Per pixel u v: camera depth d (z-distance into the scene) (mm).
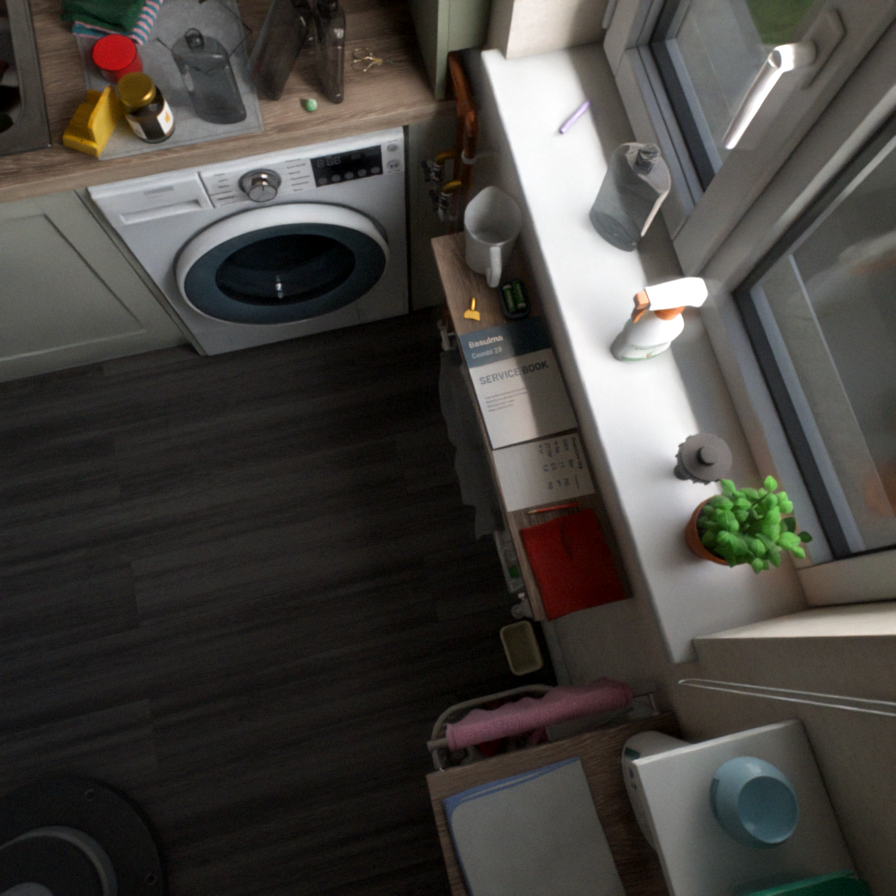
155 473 2158
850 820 717
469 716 1258
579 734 1154
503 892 1079
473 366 1306
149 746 1973
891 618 690
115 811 1889
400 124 1449
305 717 1995
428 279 2131
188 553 2101
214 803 1941
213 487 2150
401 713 2001
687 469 965
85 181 1394
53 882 1765
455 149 1484
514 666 2029
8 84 1590
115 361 2244
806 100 758
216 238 1606
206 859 1908
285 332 2202
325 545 2111
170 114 1365
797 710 767
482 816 1103
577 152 1196
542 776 1118
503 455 1273
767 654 802
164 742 1976
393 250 1903
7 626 2046
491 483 1452
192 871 1901
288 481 2157
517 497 1254
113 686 2010
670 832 732
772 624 926
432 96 1425
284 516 2131
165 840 1918
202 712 1996
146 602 2066
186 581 2082
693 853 728
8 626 2046
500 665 2035
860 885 646
